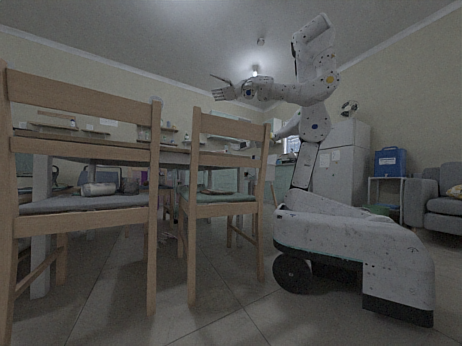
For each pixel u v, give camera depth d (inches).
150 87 117.14
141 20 76.23
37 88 16.70
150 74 115.63
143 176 86.87
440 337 21.14
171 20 75.88
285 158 146.38
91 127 97.69
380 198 86.26
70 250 42.79
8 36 82.66
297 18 73.53
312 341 20.22
